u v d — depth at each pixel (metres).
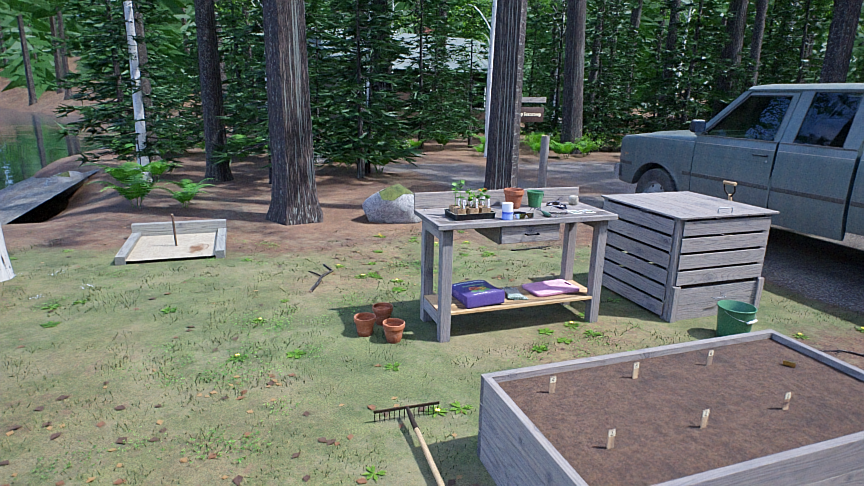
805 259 6.112
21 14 45.397
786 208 5.684
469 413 2.993
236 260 5.592
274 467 2.526
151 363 3.455
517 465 2.233
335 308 4.407
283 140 6.949
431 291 4.143
